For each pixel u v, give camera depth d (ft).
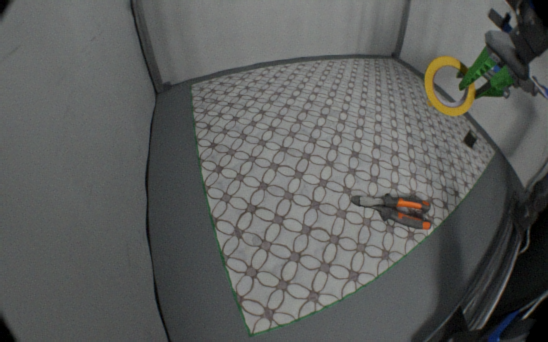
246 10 2.012
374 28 2.670
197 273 1.003
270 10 2.098
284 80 2.287
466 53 1.685
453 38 1.799
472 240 0.940
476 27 1.221
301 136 1.663
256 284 0.971
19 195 0.213
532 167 0.893
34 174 0.299
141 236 1.054
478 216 1.053
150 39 1.817
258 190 1.351
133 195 1.117
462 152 1.534
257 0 1.955
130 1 1.288
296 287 0.954
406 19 2.502
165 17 1.697
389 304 0.823
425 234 1.061
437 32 2.056
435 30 2.073
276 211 1.252
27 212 0.238
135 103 1.495
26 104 0.258
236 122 1.801
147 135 1.694
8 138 0.171
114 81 1.062
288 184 1.375
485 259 0.796
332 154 1.534
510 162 1.386
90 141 0.723
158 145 1.665
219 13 1.935
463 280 0.770
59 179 0.444
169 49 2.030
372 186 1.337
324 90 2.139
